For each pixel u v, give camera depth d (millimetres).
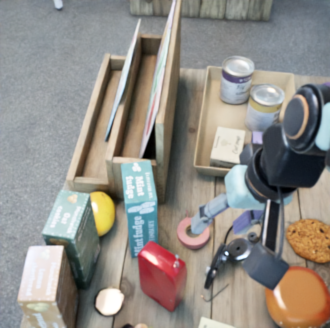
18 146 2181
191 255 751
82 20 2910
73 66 2593
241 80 942
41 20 2912
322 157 341
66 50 2696
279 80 1022
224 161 845
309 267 736
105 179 800
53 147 2176
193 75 1064
